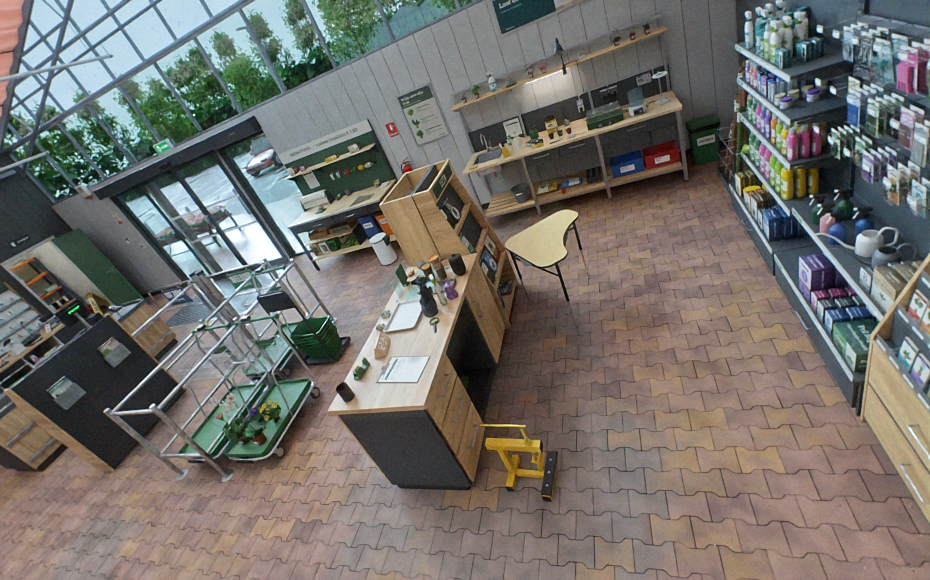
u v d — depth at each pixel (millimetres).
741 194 3897
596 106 5475
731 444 2518
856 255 2441
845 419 2393
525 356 3764
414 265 3987
